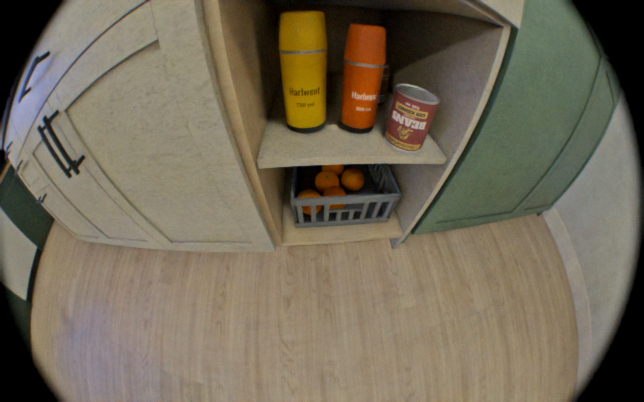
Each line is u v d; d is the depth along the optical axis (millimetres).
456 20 190
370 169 730
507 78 173
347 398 369
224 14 138
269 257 659
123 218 383
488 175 382
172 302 526
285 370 428
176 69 155
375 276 613
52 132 95
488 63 172
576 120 170
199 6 108
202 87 183
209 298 554
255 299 565
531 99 192
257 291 582
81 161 191
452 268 609
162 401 273
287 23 212
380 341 479
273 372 422
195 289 569
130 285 534
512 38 117
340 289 590
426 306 534
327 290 589
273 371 424
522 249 614
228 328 498
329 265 642
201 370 394
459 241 677
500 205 515
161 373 348
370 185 696
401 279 601
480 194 448
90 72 97
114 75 128
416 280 595
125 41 97
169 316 492
